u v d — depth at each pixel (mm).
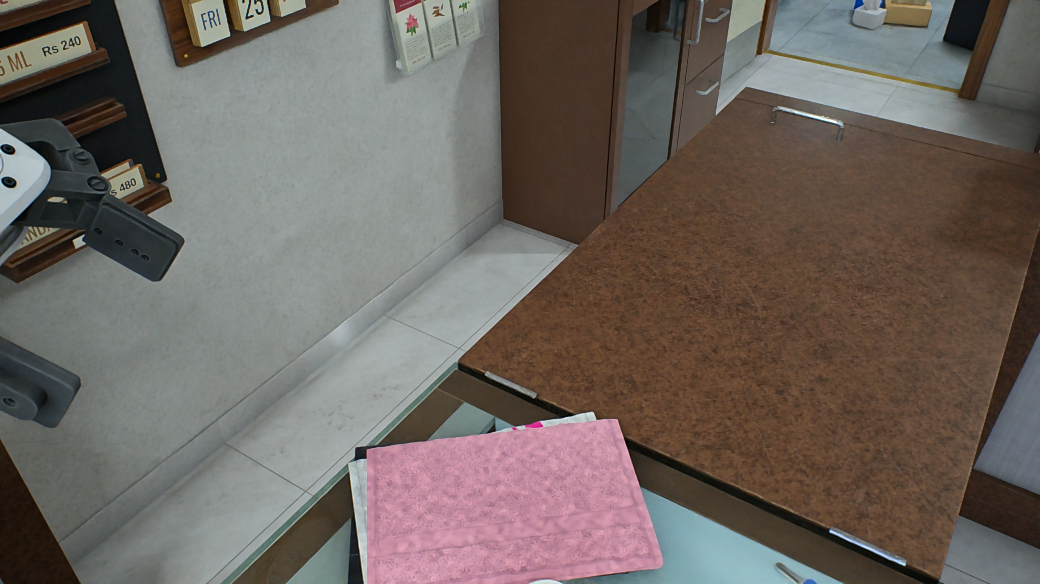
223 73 1689
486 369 986
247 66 1734
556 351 1012
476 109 2516
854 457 877
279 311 2068
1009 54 3473
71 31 1349
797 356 1004
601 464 838
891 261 1162
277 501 1910
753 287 1114
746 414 927
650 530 776
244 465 1995
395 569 741
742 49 3817
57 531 1717
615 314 1069
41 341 1543
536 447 856
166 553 1799
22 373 317
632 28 2451
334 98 1984
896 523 810
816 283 1121
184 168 1685
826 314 1068
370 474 828
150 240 391
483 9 2376
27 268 1344
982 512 1836
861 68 3920
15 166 357
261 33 1717
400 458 844
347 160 2097
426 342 2353
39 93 1372
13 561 1329
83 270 1568
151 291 1717
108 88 1472
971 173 1360
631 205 1282
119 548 1809
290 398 2176
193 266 1789
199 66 1635
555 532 772
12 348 314
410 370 2261
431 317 2442
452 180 2533
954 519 814
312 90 1914
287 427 2093
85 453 1711
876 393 953
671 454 881
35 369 315
